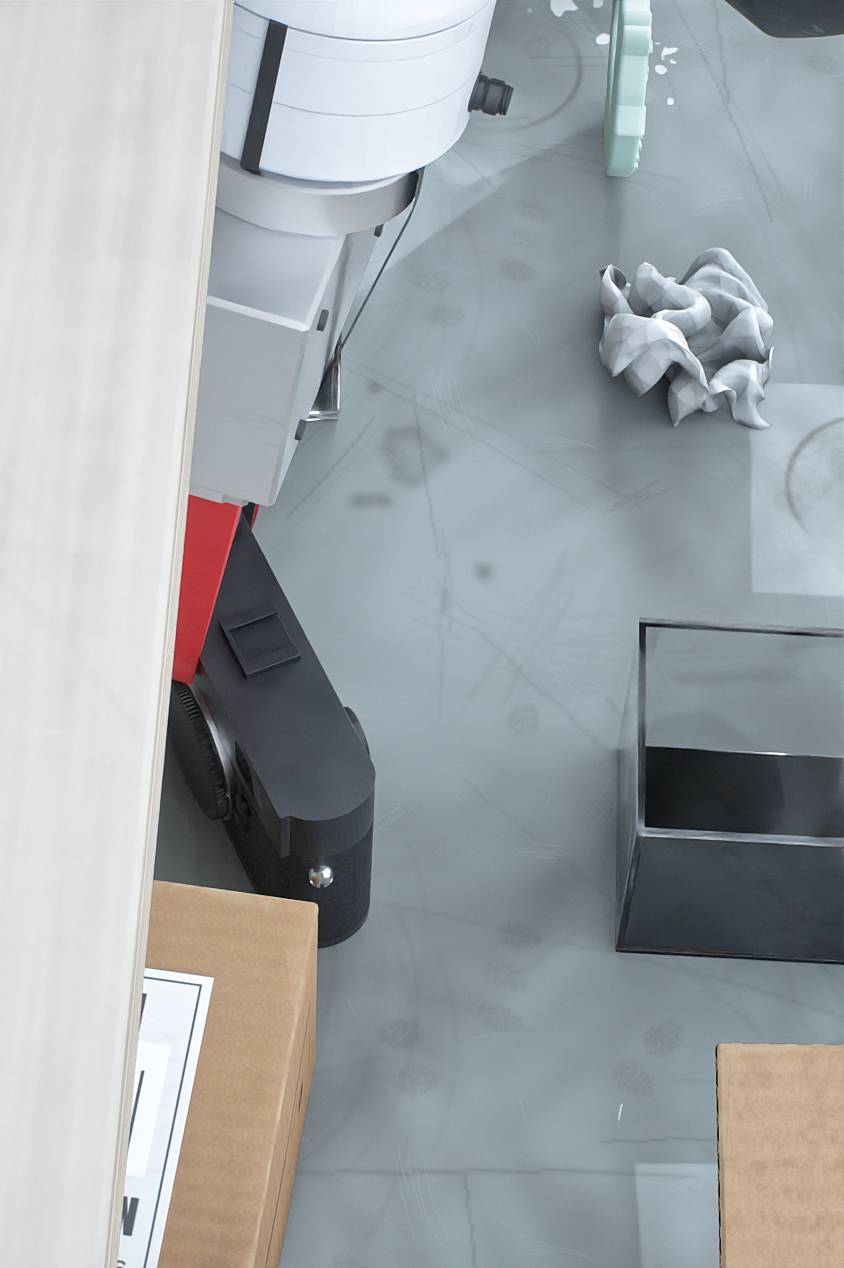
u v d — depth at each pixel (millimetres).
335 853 982
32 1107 431
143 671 469
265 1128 887
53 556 479
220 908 924
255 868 1028
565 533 1122
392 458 1137
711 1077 1010
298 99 842
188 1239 869
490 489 1131
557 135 1222
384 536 1119
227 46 551
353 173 860
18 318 504
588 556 1117
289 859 986
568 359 1164
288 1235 977
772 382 1161
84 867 451
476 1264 974
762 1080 823
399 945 1032
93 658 470
